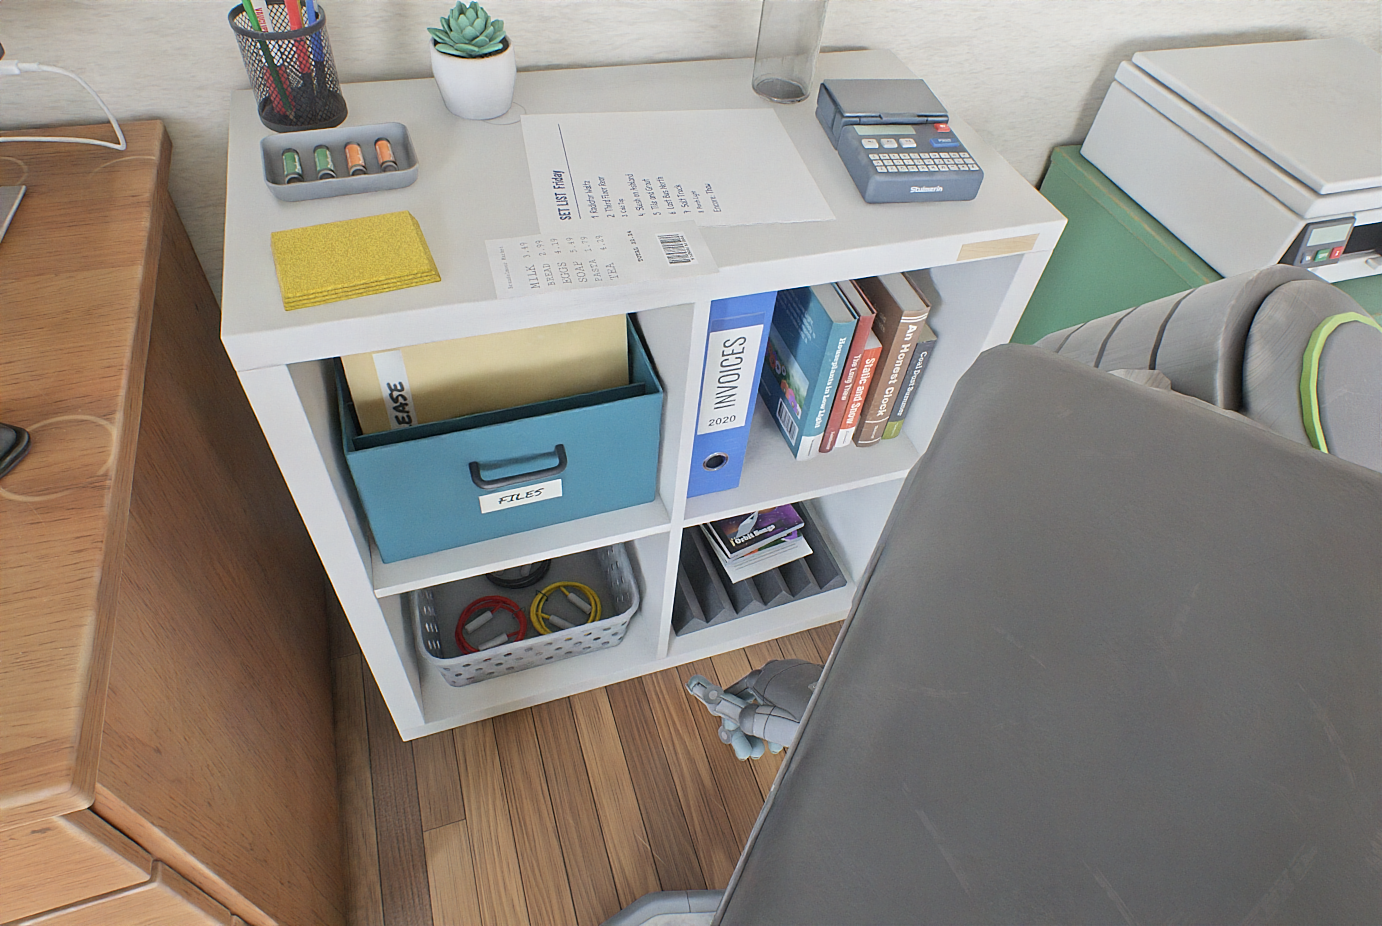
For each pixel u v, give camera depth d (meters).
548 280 0.691
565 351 0.923
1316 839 0.126
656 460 0.963
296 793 0.927
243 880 0.708
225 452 0.914
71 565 0.510
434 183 0.775
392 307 0.656
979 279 0.927
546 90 0.913
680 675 1.294
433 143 0.821
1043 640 0.145
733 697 0.751
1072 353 0.299
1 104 0.815
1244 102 1.071
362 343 0.662
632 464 0.952
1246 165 1.025
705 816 1.158
